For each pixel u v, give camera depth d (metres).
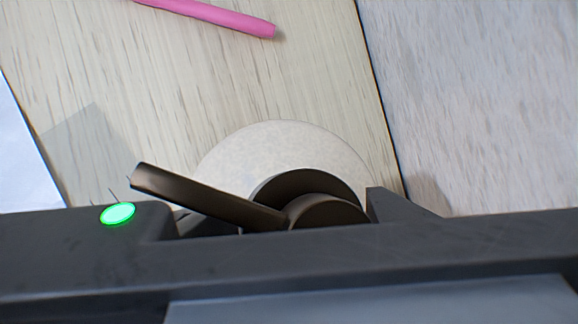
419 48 0.207
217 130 0.241
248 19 0.236
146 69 0.236
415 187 0.251
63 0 0.229
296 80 0.251
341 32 0.257
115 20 0.234
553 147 0.141
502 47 0.152
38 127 0.224
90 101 0.230
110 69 0.232
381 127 0.259
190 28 0.241
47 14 0.228
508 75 0.153
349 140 0.255
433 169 0.225
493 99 0.164
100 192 0.228
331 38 0.256
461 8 0.169
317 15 0.255
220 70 0.243
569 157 0.136
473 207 0.197
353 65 0.258
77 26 0.230
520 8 0.140
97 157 0.229
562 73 0.130
